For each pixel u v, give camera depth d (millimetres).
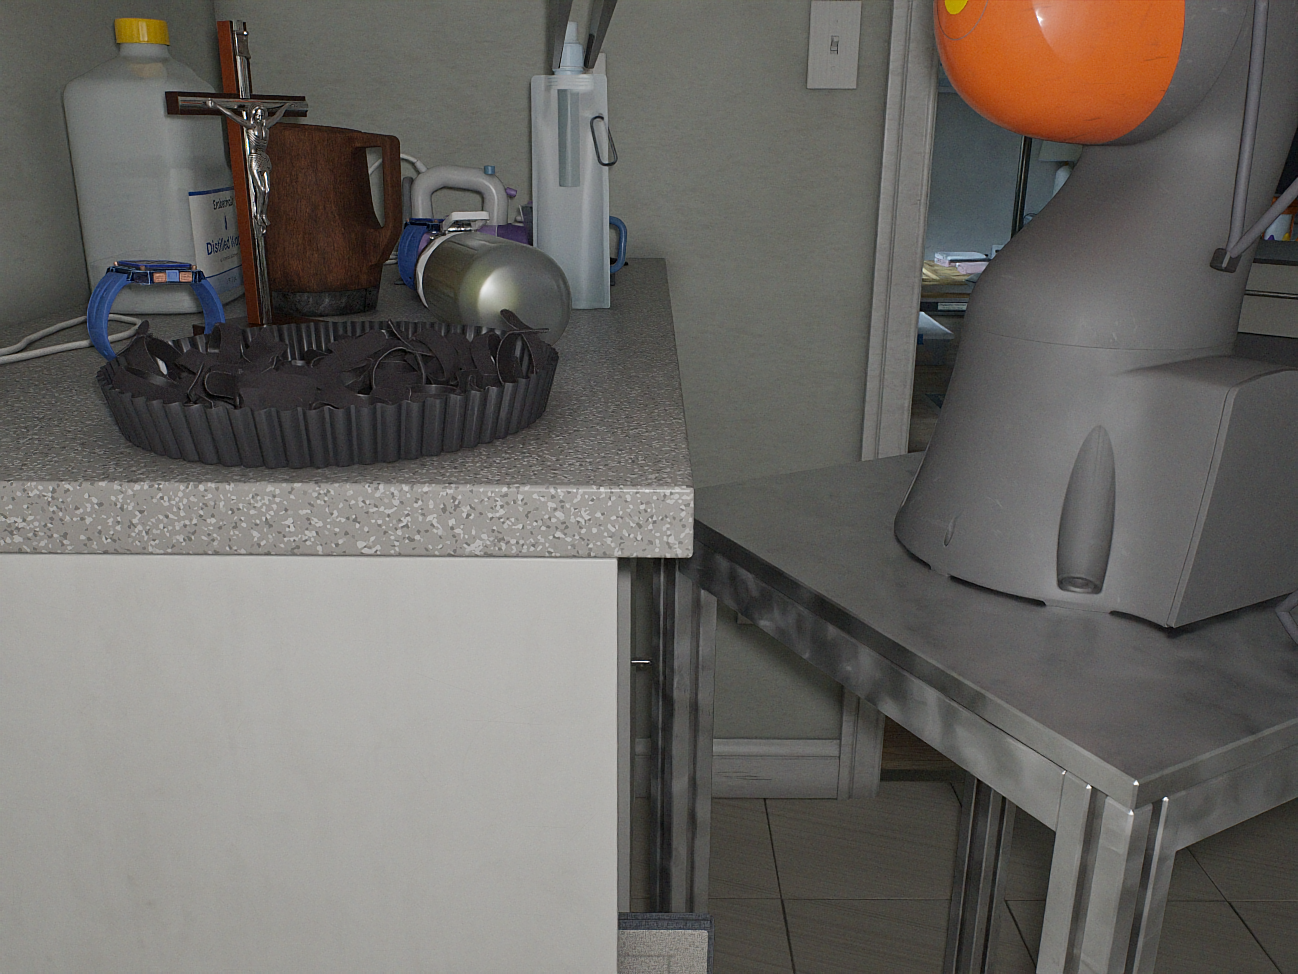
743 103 1527
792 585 720
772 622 752
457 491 561
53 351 869
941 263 6344
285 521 565
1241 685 584
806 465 1690
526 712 600
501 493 561
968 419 725
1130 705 562
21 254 1034
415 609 581
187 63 1402
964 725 594
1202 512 628
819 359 1639
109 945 647
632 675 1305
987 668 599
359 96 1522
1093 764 516
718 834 1764
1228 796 542
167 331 971
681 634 883
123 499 561
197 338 763
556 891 636
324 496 561
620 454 616
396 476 573
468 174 1292
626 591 1101
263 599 579
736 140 1542
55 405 711
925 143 1536
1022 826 1792
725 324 1622
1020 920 1578
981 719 583
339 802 617
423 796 616
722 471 1693
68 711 599
